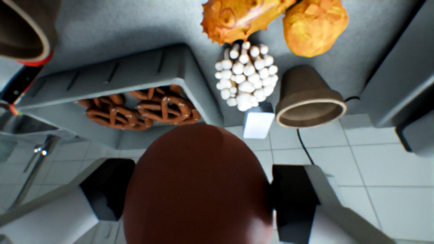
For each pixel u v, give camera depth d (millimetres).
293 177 52
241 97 283
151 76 272
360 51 301
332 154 458
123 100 432
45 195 55
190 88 278
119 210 65
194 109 435
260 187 54
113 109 418
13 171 881
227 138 59
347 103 442
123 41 305
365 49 297
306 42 211
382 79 300
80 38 304
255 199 51
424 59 220
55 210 54
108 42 308
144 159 57
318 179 50
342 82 374
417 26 223
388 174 402
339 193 406
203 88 354
